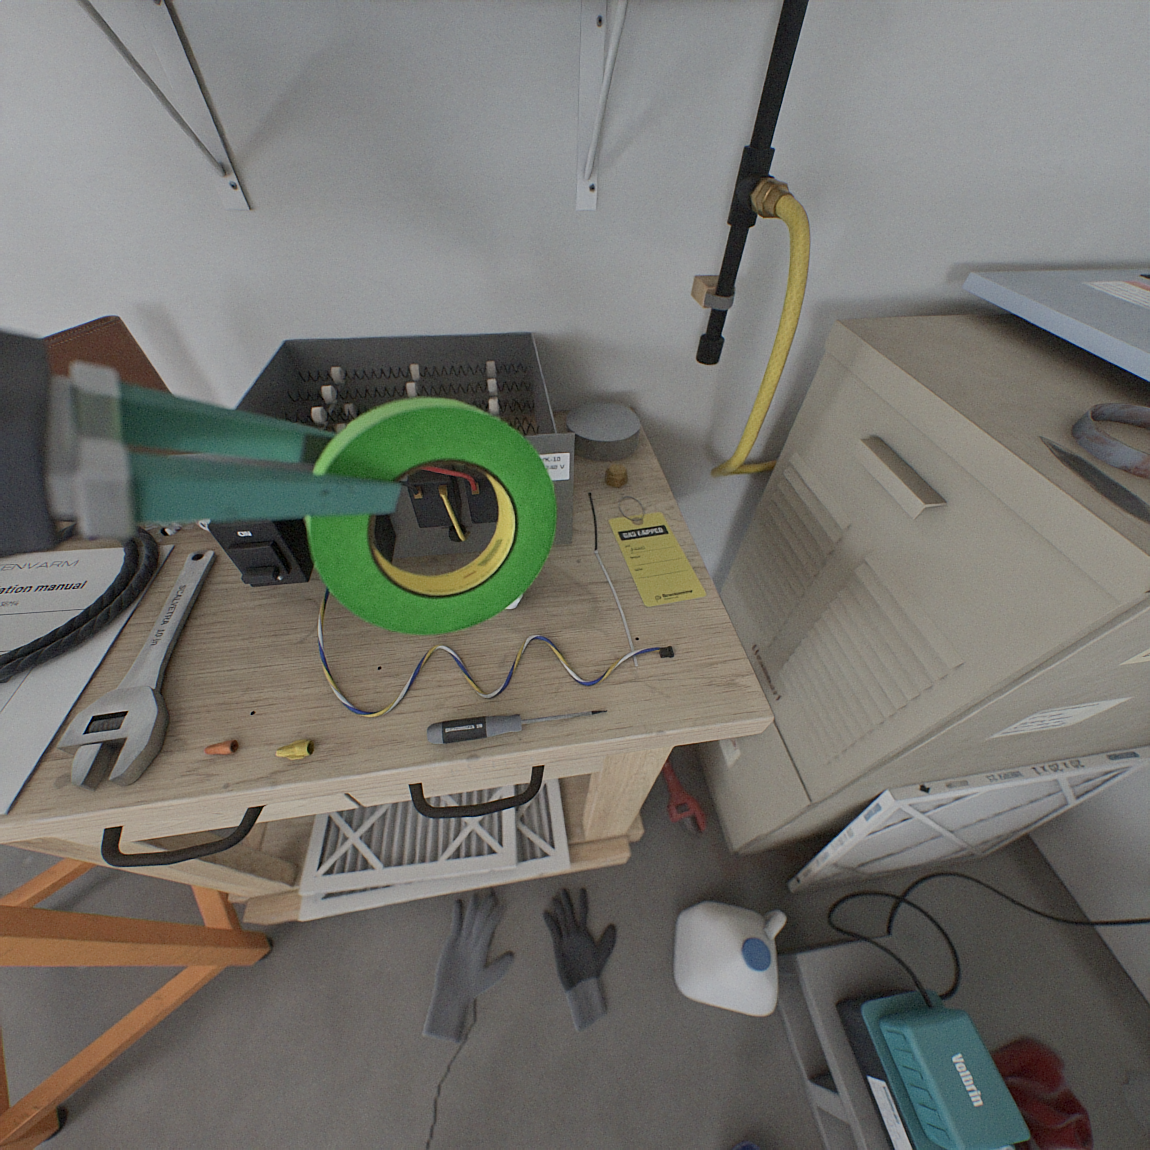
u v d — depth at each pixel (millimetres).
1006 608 412
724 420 788
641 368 695
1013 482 392
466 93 453
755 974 750
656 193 536
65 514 141
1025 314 542
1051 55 496
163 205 481
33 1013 879
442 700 401
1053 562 372
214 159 449
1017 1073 859
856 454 536
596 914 1005
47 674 402
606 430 627
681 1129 808
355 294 567
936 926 1008
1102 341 475
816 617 680
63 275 512
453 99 454
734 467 609
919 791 718
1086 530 346
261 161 467
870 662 576
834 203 570
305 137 459
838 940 954
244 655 424
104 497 139
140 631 437
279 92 434
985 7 461
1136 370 452
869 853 914
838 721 649
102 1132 787
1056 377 488
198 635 436
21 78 406
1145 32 493
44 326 544
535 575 290
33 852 1049
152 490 150
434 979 928
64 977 913
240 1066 842
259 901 864
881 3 449
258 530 385
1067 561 363
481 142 481
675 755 1236
